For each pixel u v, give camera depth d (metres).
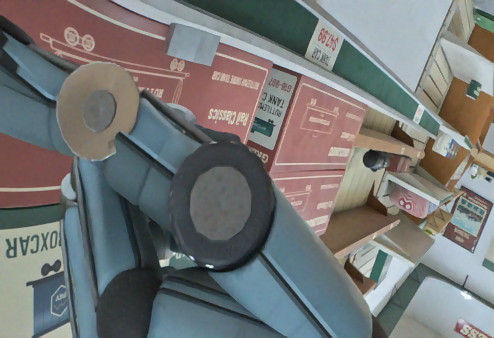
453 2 1.835
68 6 0.161
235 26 0.151
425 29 1.673
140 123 0.072
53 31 0.160
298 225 0.092
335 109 0.600
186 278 0.080
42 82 0.061
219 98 0.333
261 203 0.085
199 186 0.077
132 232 0.080
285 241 0.087
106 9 0.177
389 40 1.347
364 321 0.100
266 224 0.086
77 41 0.171
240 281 0.083
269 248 0.085
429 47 1.876
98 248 0.076
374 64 0.337
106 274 0.072
